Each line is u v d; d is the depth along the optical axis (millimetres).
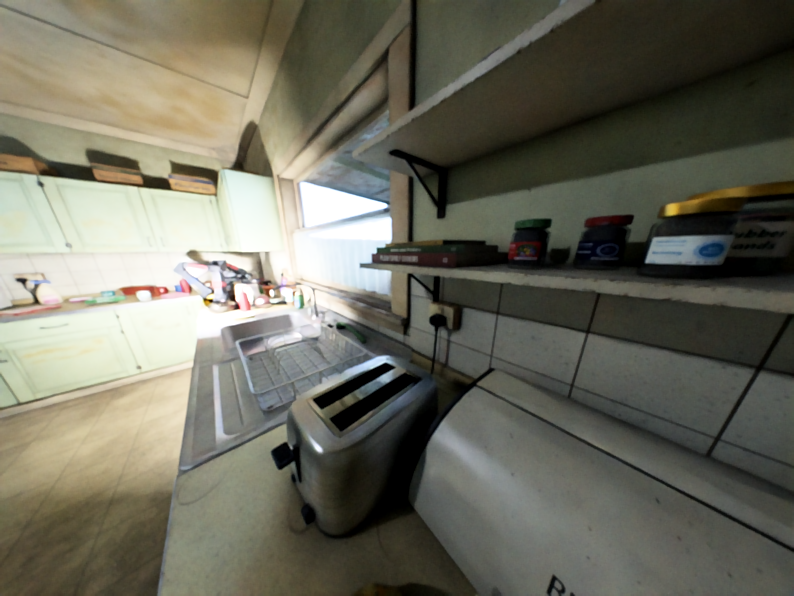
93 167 1567
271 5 874
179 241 1897
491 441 289
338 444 263
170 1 857
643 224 300
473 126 331
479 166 452
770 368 247
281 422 476
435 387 388
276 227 1597
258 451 408
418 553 268
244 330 1181
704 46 203
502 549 221
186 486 348
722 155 246
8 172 1338
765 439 259
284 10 877
